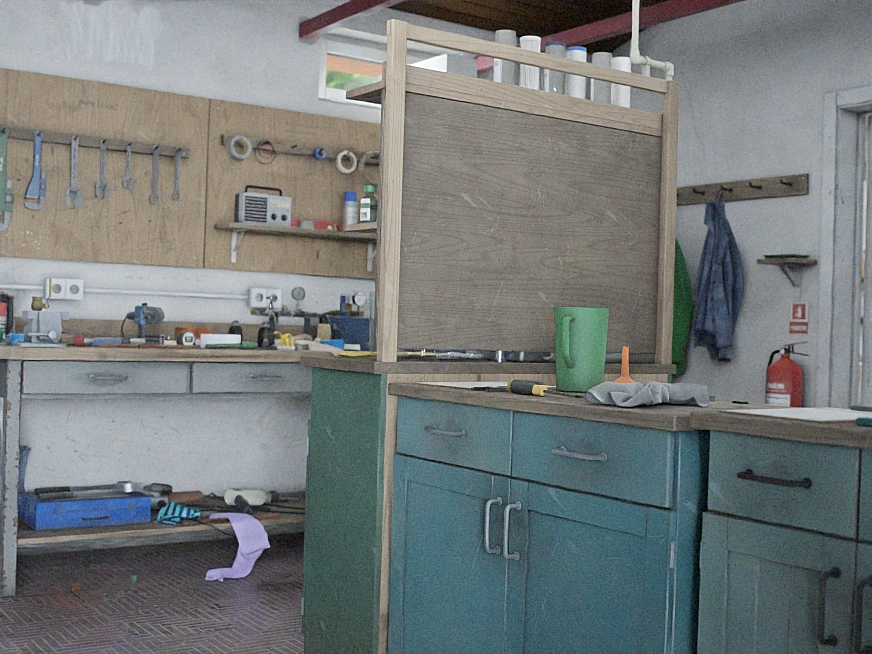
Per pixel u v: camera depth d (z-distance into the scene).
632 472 2.119
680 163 5.779
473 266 3.075
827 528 1.767
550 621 2.311
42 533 3.955
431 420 2.680
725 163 5.529
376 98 3.032
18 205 4.429
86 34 4.592
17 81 4.417
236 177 4.974
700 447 2.077
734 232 5.471
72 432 4.590
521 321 3.177
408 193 2.948
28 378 3.833
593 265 3.333
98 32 4.621
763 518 1.873
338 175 5.274
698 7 4.472
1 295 4.062
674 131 3.482
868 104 4.870
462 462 2.572
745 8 5.445
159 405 4.806
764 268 5.313
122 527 4.128
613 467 2.162
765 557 1.867
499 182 3.123
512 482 2.418
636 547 2.113
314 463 3.154
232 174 4.962
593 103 3.323
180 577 4.209
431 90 2.985
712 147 5.602
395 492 2.803
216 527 4.266
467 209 3.061
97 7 4.618
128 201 4.690
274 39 5.092
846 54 4.959
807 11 5.139
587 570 2.224
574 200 3.285
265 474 5.103
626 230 3.410
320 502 3.119
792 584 1.828
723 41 5.557
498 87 3.116
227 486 4.996
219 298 4.959
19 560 4.383
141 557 4.532
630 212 3.418
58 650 3.228
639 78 3.407
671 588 2.041
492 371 3.082
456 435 2.551
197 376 4.194
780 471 1.847
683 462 2.052
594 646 2.200
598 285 3.346
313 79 5.212
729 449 1.939
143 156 4.724
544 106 3.213
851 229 5.043
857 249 5.052
